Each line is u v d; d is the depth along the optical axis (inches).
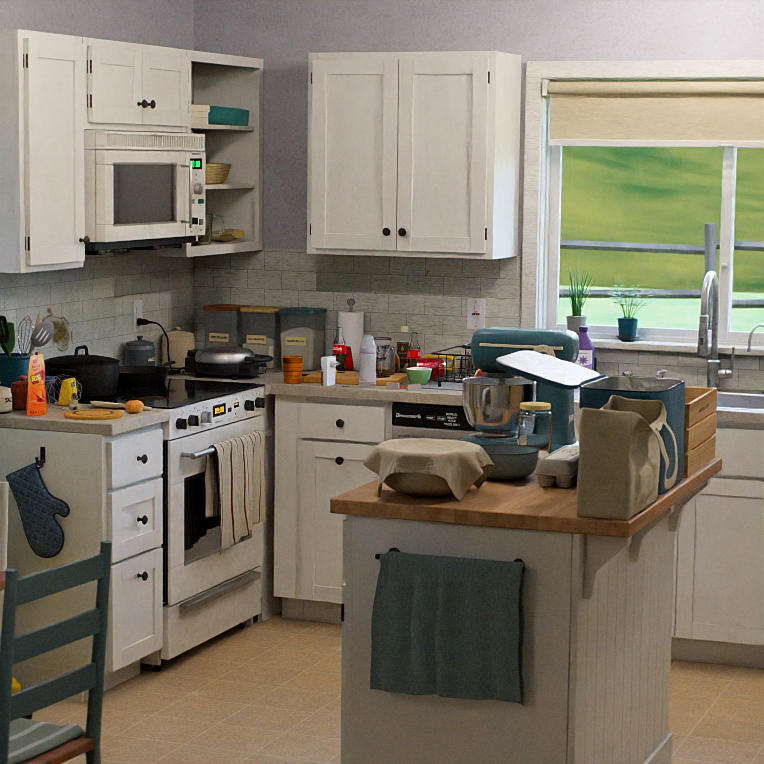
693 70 280.74
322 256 305.30
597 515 180.40
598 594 189.61
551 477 197.16
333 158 289.50
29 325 267.58
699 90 280.28
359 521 189.70
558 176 293.75
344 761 193.05
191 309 313.59
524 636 184.75
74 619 166.27
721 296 285.45
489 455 199.31
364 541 189.73
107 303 287.69
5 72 239.99
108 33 284.21
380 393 277.49
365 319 303.79
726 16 278.92
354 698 191.92
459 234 283.60
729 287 285.03
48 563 245.28
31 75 240.56
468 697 184.23
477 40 292.74
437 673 185.49
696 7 280.33
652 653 213.45
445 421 274.77
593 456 179.85
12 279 262.88
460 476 188.35
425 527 187.24
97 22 281.05
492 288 295.70
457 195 283.07
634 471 179.97
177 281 308.44
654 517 188.35
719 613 263.86
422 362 288.75
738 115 280.04
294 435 284.62
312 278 306.32
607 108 286.89
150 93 270.38
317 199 290.79
